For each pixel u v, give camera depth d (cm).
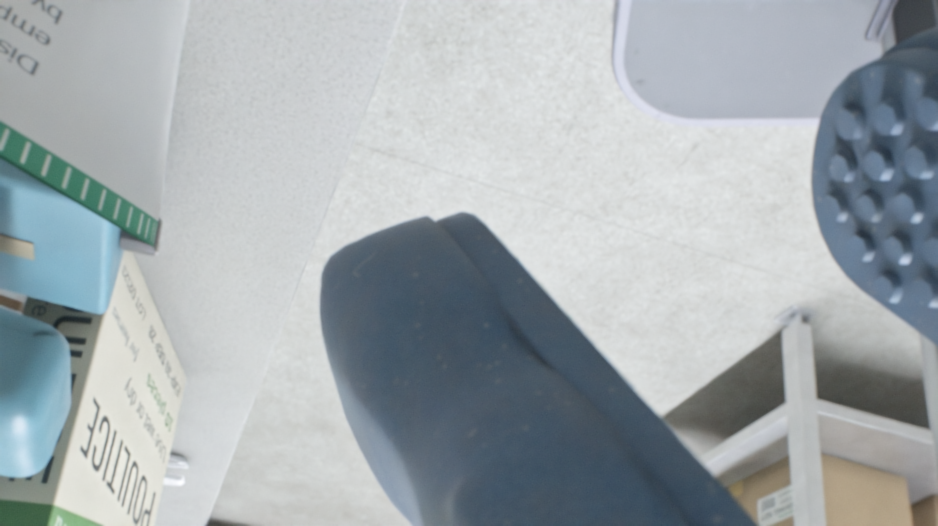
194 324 52.0
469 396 5.8
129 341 47.1
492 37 137.4
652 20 102.7
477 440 5.4
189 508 79.8
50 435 35.6
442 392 6.0
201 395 59.9
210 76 35.3
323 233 184.1
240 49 34.0
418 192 170.1
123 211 20.5
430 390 6.1
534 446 5.2
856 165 8.3
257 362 55.2
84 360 42.4
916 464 198.1
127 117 20.7
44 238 36.8
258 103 36.3
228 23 33.0
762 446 198.2
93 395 42.9
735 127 148.1
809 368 185.2
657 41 105.1
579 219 172.1
